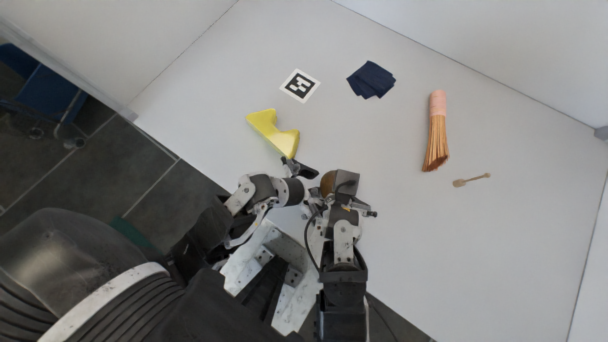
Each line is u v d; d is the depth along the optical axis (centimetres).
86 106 155.8
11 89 110.7
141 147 146.8
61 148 146.0
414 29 72.2
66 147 137.1
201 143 62.7
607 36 49.5
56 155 144.4
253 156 61.7
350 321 32.1
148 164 143.2
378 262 53.6
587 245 55.4
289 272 80.5
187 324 14.6
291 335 22.8
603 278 49.7
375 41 74.9
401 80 70.1
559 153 63.0
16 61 128.3
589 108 62.3
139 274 17.3
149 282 17.4
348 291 31.4
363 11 77.1
